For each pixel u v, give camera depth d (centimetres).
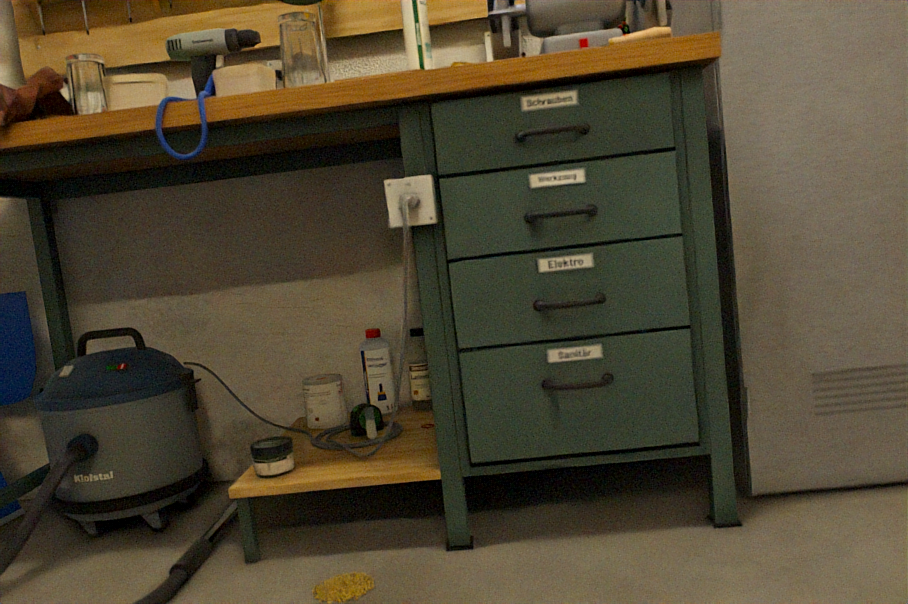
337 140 180.3
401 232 197.4
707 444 140.6
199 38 178.0
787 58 143.1
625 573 128.5
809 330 148.3
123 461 164.6
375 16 187.7
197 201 199.5
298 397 203.6
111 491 164.5
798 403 150.0
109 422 163.1
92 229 201.9
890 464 150.2
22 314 195.3
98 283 203.3
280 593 135.8
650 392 138.4
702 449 140.8
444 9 186.6
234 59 194.4
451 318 140.8
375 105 137.0
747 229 146.9
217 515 179.7
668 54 128.8
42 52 193.4
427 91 131.7
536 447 140.7
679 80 134.1
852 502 146.2
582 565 133.2
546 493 169.3
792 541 133.1
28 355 196.5
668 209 134.7
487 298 138.2
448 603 125.3
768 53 143.2
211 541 157.4
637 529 145.2
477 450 141.4
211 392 204.9
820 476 151.3
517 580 130.4
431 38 191.4
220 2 189.5
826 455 150.8
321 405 184.4
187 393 177.4
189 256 200.9
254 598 135.1
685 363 137.4
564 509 159.1
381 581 135.9
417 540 152.0
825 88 143.3
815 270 147.0
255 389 203.8
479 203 136.5
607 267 136.4
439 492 177.8
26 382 197.7
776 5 142.2
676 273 135.8
